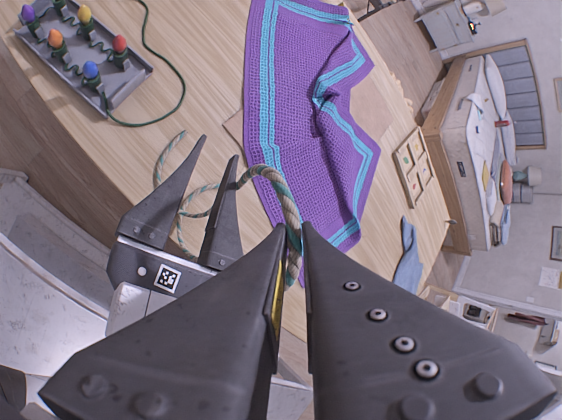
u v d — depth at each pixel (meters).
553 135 1.910
